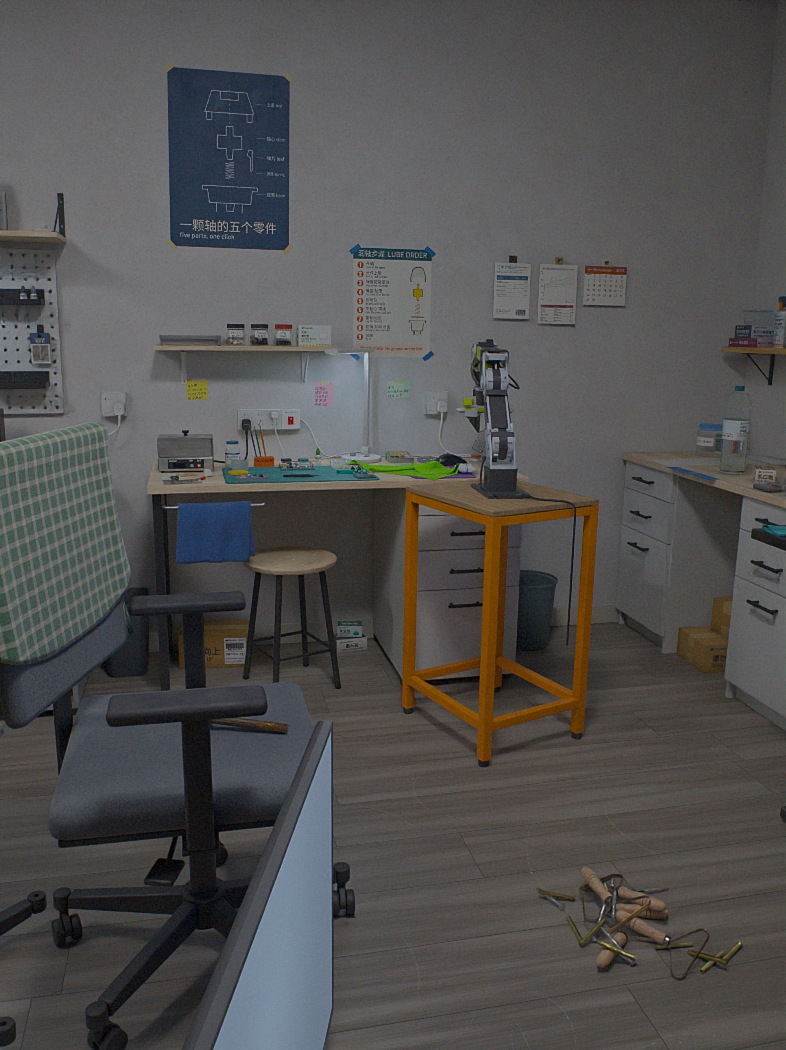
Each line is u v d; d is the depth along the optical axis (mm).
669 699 2970
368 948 1743
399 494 2990
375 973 1674
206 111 3000
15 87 2855
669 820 2222
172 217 3048
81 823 1365
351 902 1827
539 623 3390
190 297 3119
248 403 3243
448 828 2177
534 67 3213
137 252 3048
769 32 3383
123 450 3179
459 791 2356
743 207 3513
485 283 3345
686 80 3350
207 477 2856
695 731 2730
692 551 3329
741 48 3371
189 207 3054
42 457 1520
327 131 3102
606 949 1702
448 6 3101
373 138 3142
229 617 3399
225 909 1651
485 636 2407
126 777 1462
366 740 2645
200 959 1703
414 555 2720
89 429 1706
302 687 3033
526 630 3391
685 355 3593
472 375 2907
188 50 2947
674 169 3415
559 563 3665
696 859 2055
